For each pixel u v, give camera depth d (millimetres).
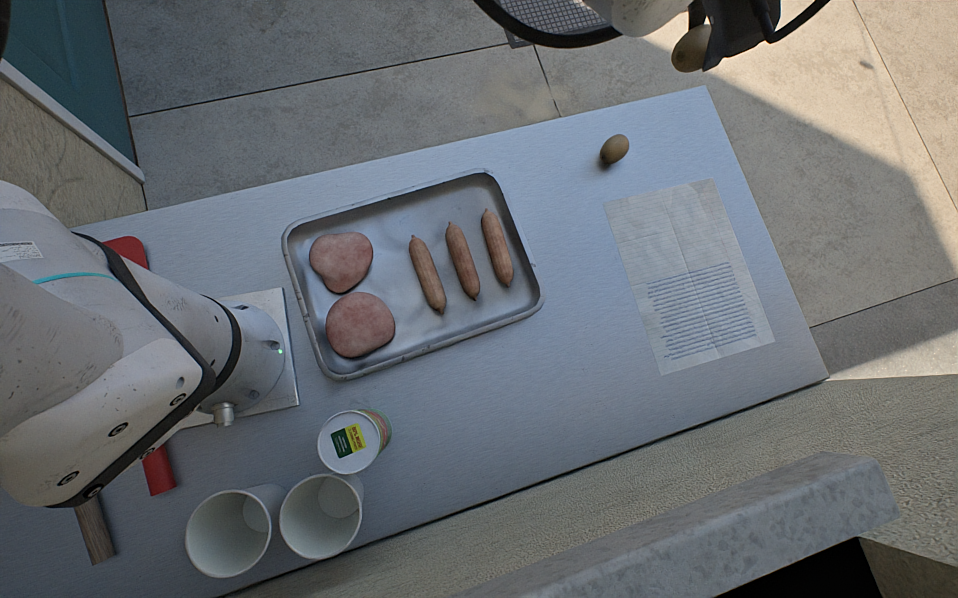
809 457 366
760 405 778
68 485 290
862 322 1804
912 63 2082
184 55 1710
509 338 743
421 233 758
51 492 281
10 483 259
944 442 416
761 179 1878
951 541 279
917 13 2143
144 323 320
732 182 844
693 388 761
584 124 833
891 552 293
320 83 1748
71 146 1269
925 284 1868
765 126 1930
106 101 1532
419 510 679
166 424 329
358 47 1794
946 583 264
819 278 1820
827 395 706
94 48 1553
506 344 741
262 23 1769
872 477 325
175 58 1704
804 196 1885
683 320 781
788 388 779
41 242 309
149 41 1705
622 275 785
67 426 250
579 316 763
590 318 764
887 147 1978
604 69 1897
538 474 707
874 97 2022
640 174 826
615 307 773
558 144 820
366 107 1749
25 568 612
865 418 547
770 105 1953
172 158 1631
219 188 1628
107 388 269
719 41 380
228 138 1667
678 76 1931
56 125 1230
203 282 708
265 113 1701
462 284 727
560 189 803
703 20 493
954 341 1832
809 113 1967
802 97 1979
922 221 1925
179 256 711
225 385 574
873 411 563
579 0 1944
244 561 550
